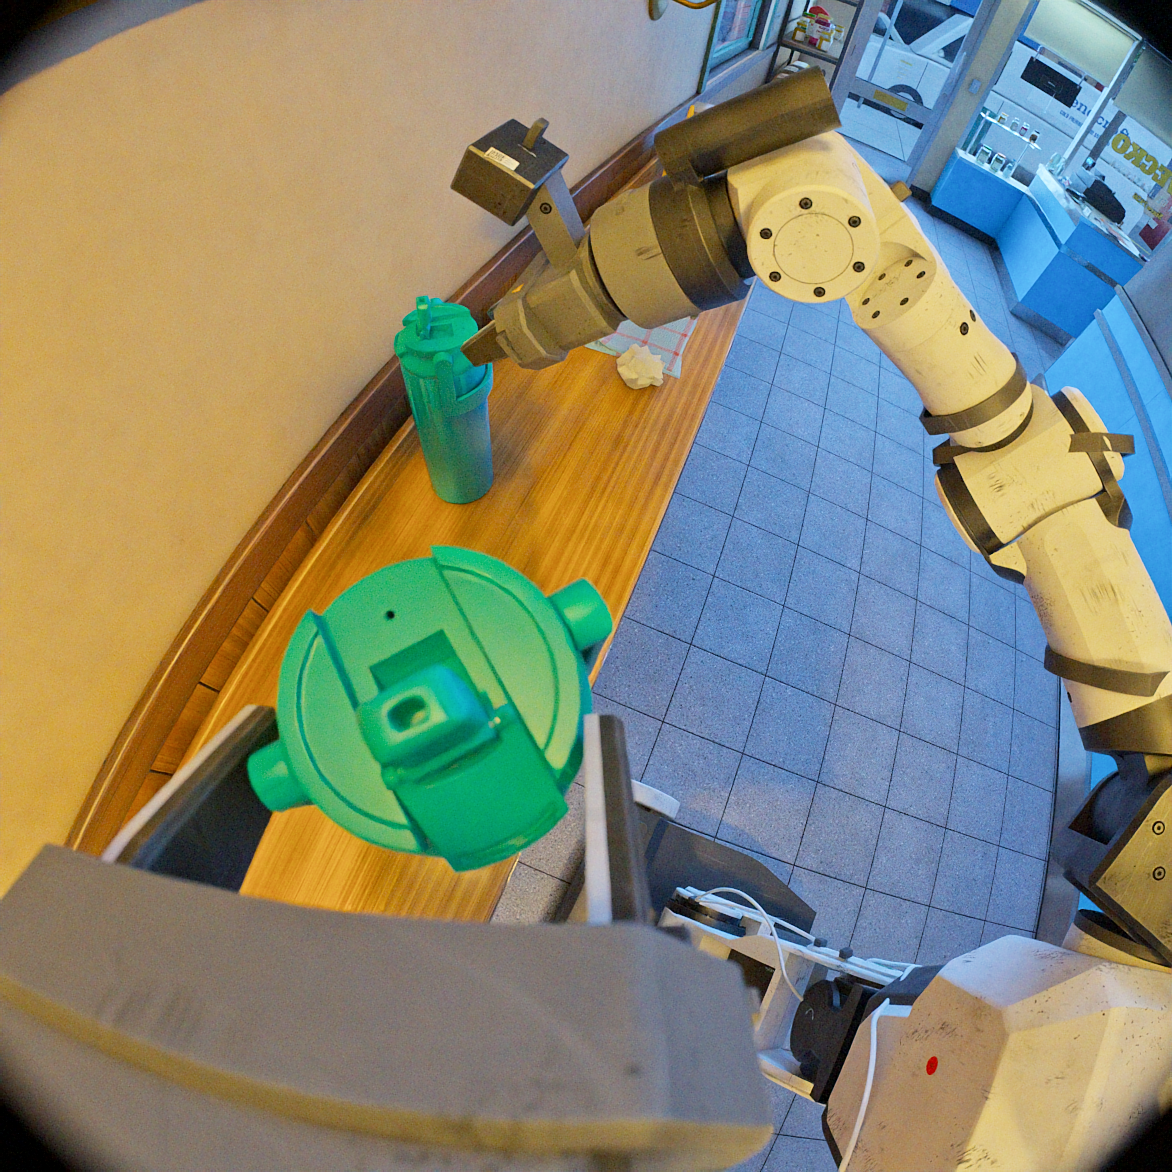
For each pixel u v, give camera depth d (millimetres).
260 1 173
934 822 1449
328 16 218
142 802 361
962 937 1281
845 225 197
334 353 420
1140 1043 128
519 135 259
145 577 310
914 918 1310
